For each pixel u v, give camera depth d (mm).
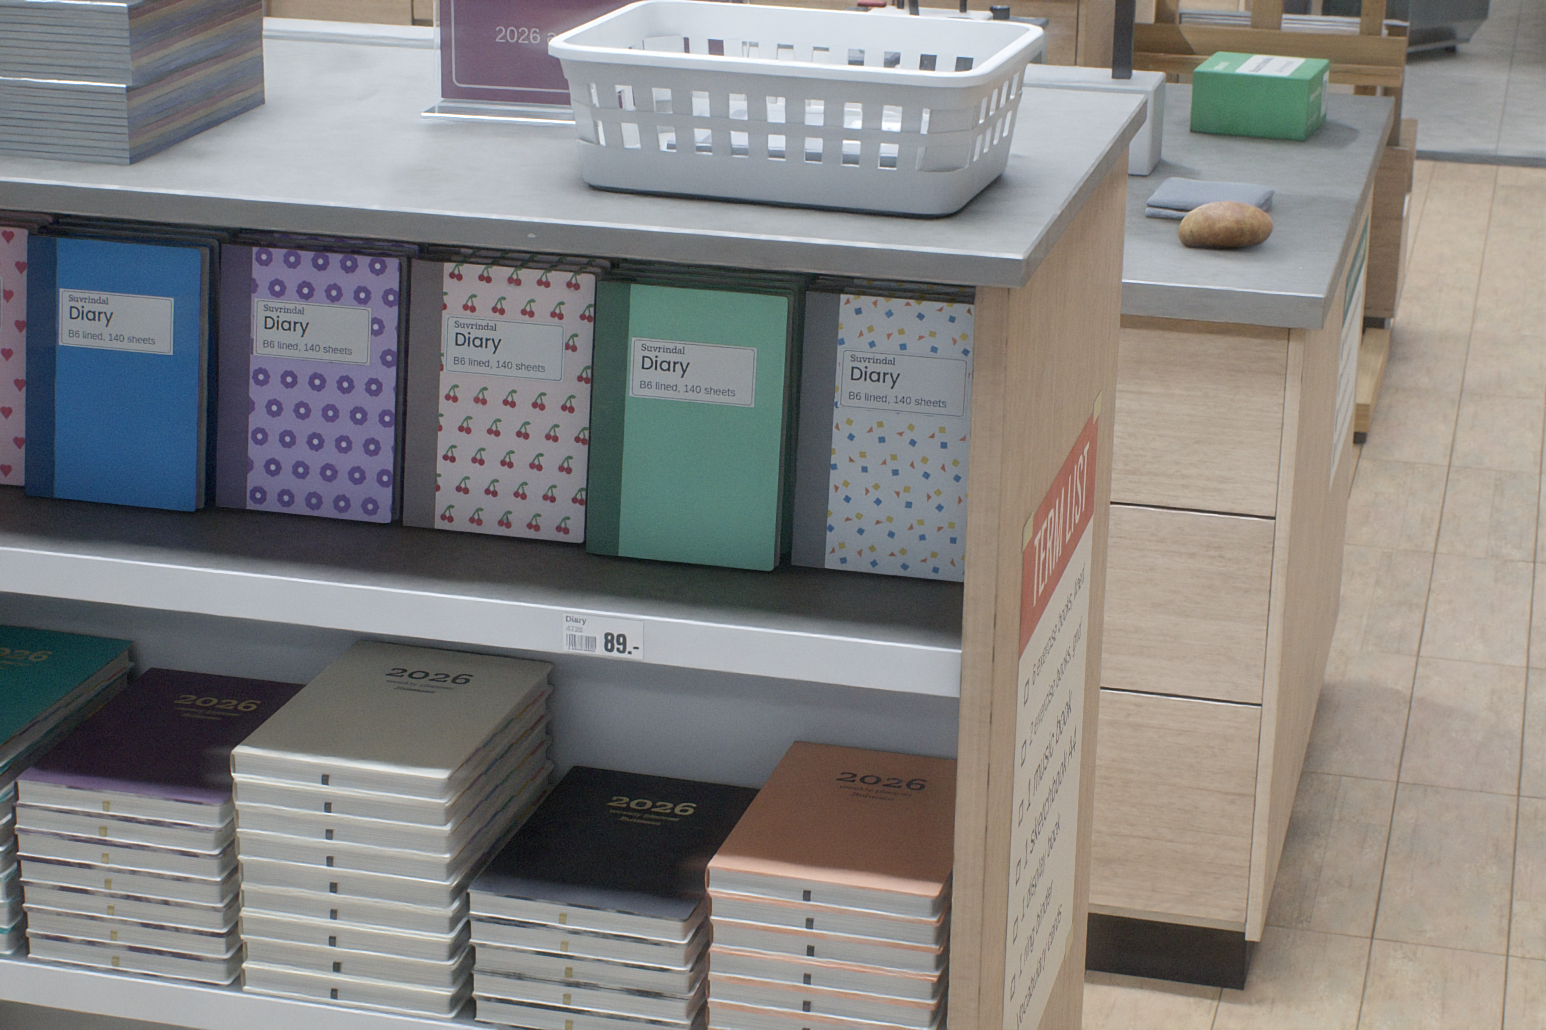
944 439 1918
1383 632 4903
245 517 2035
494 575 1936
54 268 2033
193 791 2016
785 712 2111
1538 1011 3690
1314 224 3676
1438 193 7961
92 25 1878
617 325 1942
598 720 2150
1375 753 4434
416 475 2010
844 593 1914
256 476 2039
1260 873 3610
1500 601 5048
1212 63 4214
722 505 1945
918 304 1908
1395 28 6183
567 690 2149
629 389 1947
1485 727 4534
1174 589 3526
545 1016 1990
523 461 1990
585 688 2145
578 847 2033
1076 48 5738
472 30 2061
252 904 2019
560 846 2034
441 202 1819
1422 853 4112
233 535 2001
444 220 1799
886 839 1961
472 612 1898
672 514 1954
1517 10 10776
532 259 2000
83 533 2000
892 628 1857
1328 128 4227
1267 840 3595
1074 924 2302
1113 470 3500
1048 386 1914
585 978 1973
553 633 1888
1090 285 2053
